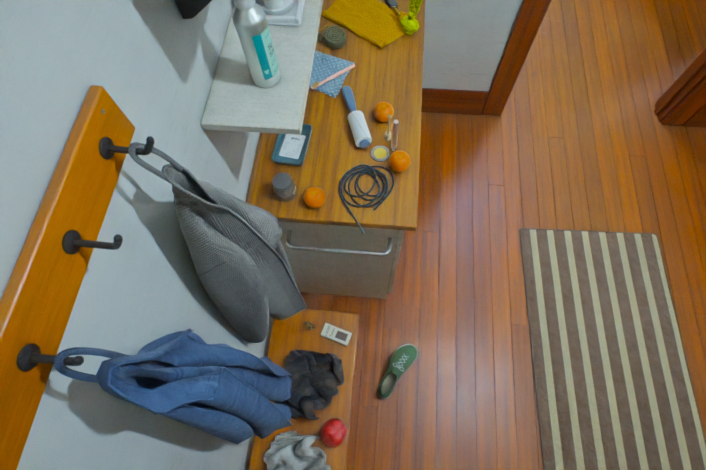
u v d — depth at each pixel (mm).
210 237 706
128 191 659
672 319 1944
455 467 1752
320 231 1352
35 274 468
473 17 1871
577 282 2024
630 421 1791
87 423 605
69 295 522
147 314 742
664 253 2072
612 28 2636
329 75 1451
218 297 902
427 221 2178
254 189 1245
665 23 2637
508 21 1872
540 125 2379
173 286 828
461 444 1784
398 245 1406
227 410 773
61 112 513
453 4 1822
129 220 668
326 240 1417
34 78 471
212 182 978
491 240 2126
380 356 1931
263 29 793
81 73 541
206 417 691
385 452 1782
